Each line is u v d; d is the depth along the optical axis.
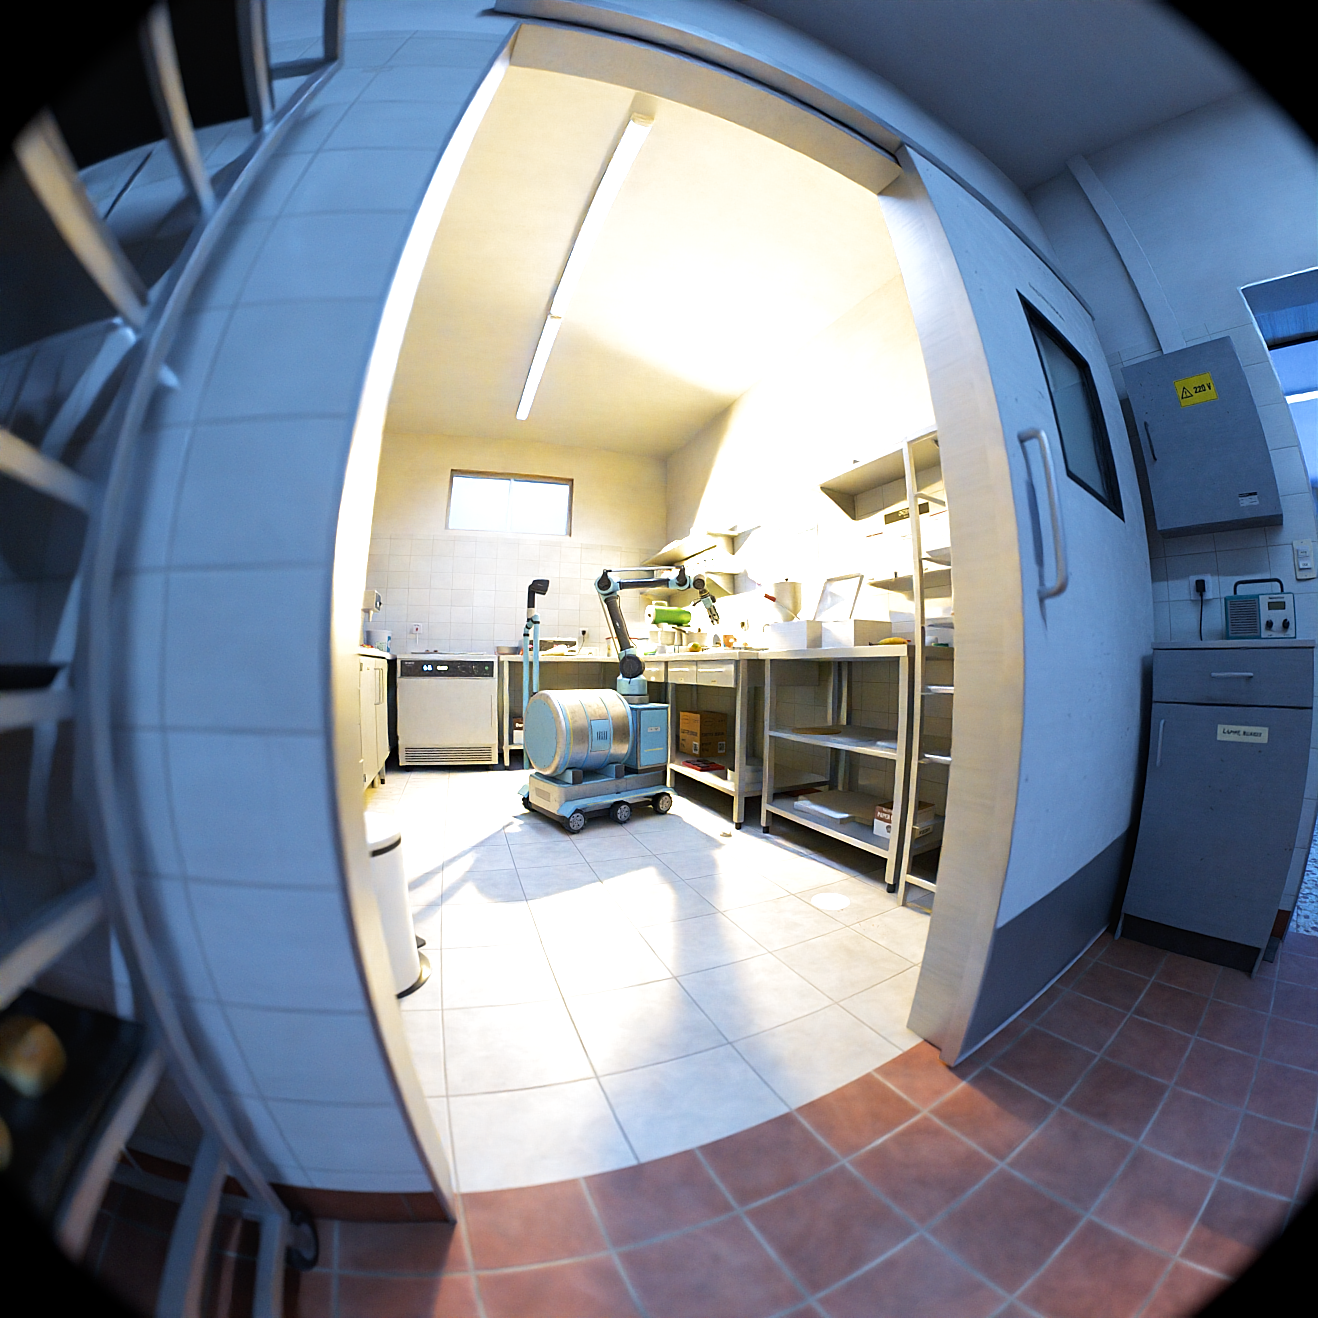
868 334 2.333
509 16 0.376
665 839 2.337
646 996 1.091
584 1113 0.683
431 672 3.552
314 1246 0.246
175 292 0.224
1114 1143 0.349
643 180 1.564
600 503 4.798
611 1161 0.568
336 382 0.378
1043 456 0.680
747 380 3.423
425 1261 0.302
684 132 1.275
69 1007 0.171
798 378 2.973
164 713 0.319
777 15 0.645
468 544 4.322
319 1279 0.200
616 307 2.569
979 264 0.742
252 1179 0.227
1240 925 0.593
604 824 2.557
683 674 3.023
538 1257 0.354
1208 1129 0.237
